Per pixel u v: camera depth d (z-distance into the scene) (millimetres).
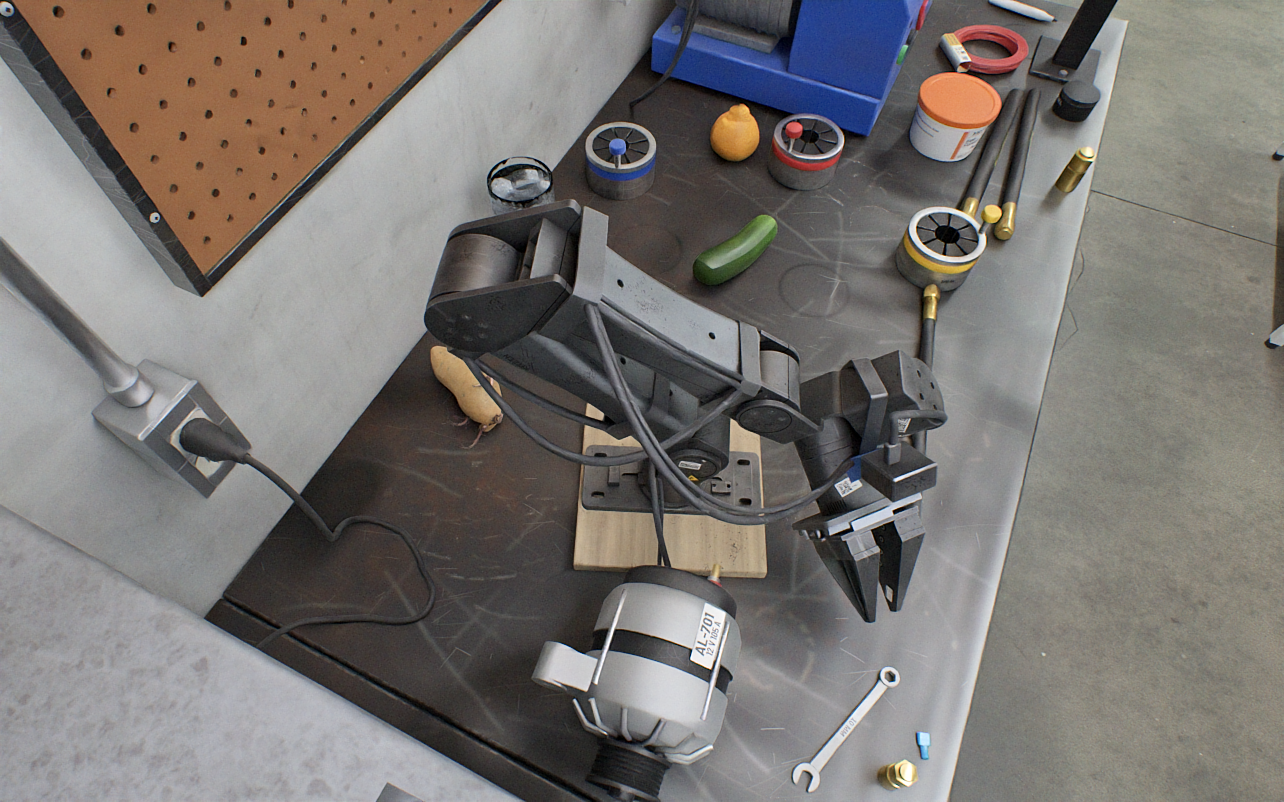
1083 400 1977
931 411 606
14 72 423
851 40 1041
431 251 906
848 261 1027
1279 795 1494
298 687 297
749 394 595
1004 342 959
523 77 944
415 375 922
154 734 287
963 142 1099
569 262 550
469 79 838
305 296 728
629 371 640
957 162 1134
